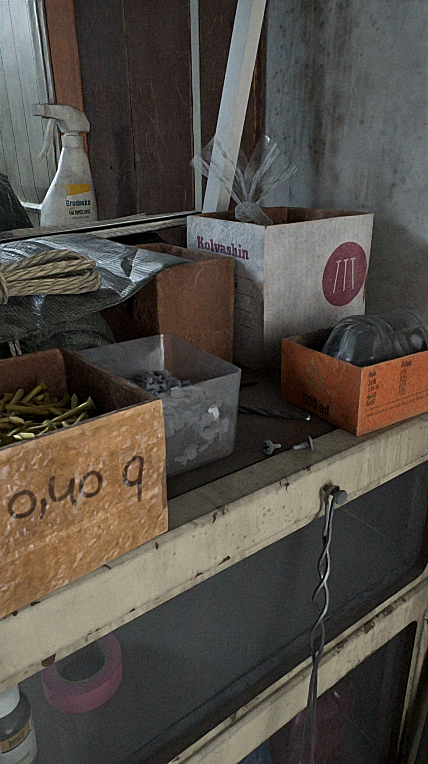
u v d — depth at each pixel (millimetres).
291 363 423
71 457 231
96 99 913
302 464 343
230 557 316
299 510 344
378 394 374
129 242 690
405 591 490
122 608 276
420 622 533
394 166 502
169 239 830
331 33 525
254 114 619
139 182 863
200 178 729
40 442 220
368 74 503
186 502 307
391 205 514
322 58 540
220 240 499
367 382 364
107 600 268
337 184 560
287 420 406
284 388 438
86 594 258
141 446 255
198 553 298
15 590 232
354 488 375
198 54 673
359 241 507
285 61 579
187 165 746
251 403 435
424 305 511
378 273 544
